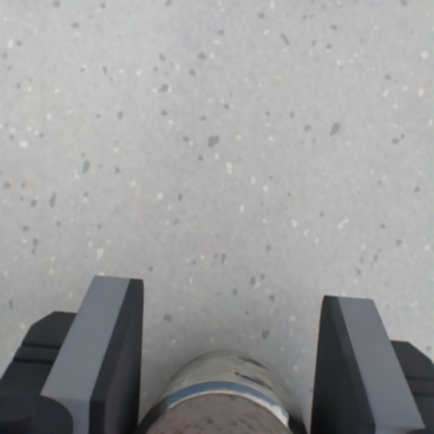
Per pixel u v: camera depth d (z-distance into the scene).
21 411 0.075
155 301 0.128
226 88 0.129
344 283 0.127
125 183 0.129
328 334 0.110
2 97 0.130
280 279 0.128
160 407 0.096
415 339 0.127
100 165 0.129
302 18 0.129
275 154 0.128
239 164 0.128
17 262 0.129
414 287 0.127
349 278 0.127
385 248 0.127
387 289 0.127
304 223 0.128
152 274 0.128
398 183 0.127
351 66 0.128
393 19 0.128
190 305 0.128
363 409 0.086
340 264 0.127
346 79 0.128
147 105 0.129
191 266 0.128
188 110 0.129
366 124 0.128
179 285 0.128
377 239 0.127
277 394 0.102
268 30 0.129
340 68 0.128
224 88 0.129
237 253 0.128
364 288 0.127
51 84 0.130
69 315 0.113
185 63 0.129
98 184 0.129
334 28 0.128
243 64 0.129
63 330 0.108
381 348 0.100
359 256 0.127
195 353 0.128
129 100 0.129
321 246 0.128
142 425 0.096
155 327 0.128
